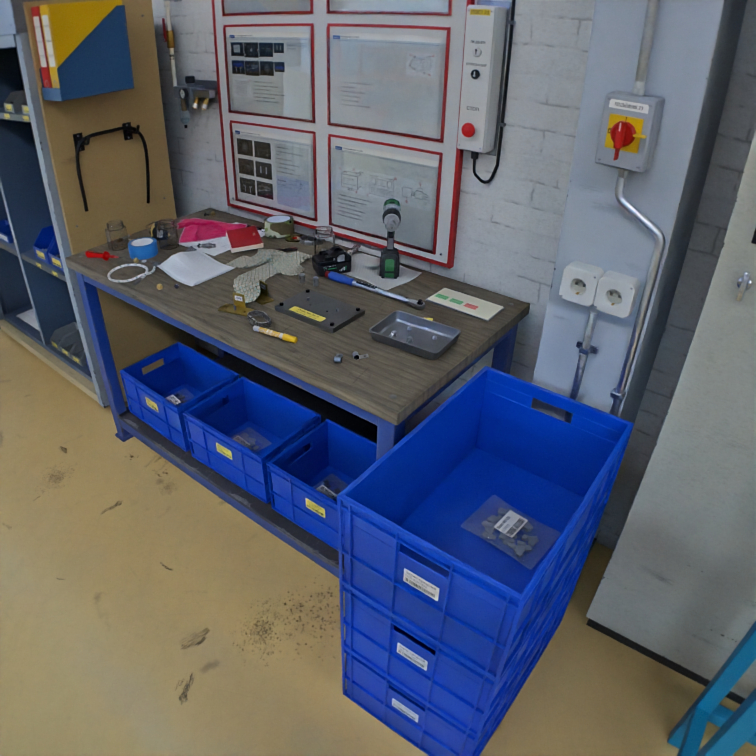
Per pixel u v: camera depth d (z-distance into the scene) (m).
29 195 2.621
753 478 1.183
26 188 2.595
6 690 1.527
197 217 2.404
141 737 1.452
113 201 2.289
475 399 1.522
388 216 1.746
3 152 2.440
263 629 1.760
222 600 1.844
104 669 1.614
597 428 1.383
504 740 1.471
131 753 1.413
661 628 1.520
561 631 1.755
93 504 2.178
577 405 1.391
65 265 2.254
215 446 2.064
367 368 1.445
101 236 2.304
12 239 2.811
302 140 2.053
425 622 1.155
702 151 1.156
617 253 1.229
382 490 1.262
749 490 1.200
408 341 1.533
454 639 1.119
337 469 2.151
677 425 1.251
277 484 1.906
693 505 1.306
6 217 3.087
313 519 1.862
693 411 1.213
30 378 2.895
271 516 1.974
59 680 1.571
